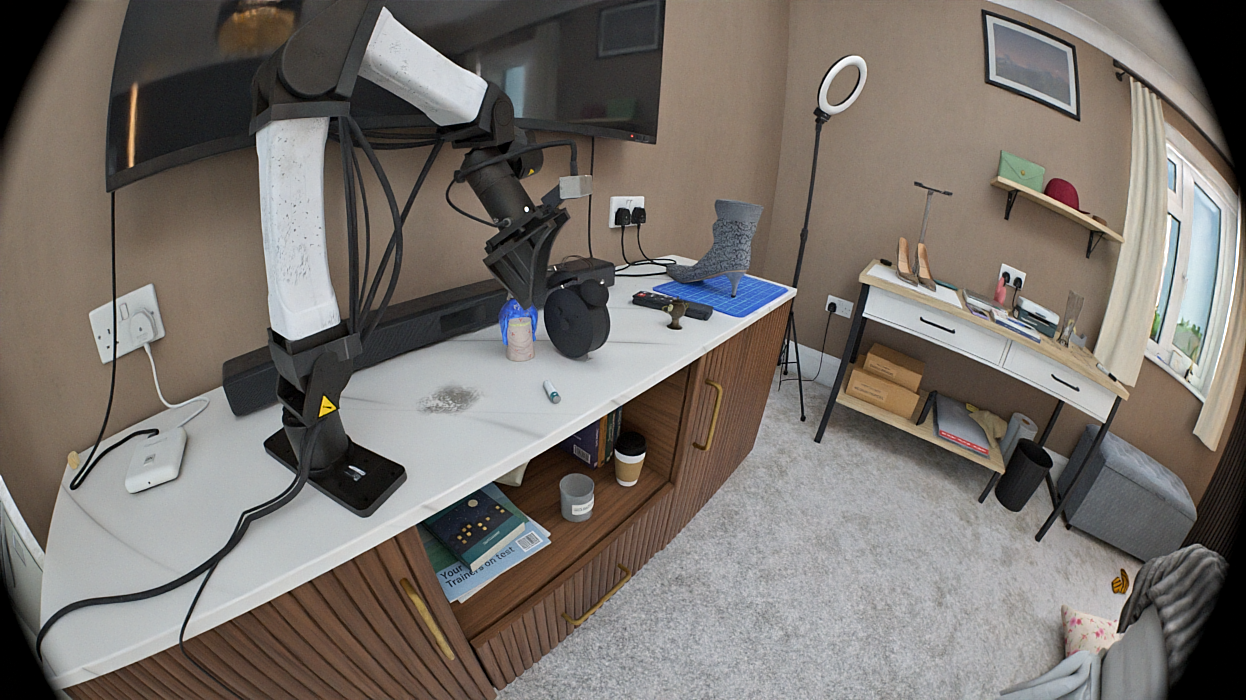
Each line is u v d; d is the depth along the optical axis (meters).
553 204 0.478
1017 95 0.903
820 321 2.035
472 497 0.709
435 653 0.410
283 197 0.233
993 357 1.018
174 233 0.325
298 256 0.263
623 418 0.883
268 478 0.313
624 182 1.068
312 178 0.252
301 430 0.298
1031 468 1.024
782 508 1.278
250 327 0.481
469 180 0.464
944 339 1.145
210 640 0.163
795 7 1.465
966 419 1.341
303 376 0.285
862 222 1.715
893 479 1.389
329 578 0.268
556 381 0.545
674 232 1.344
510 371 0.560
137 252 0.275
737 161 1.534
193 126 0.241
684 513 0.967
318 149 0.245
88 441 0.224
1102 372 0.707
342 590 0.282
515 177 0.485
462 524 0.648
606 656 0.809
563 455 0.897
